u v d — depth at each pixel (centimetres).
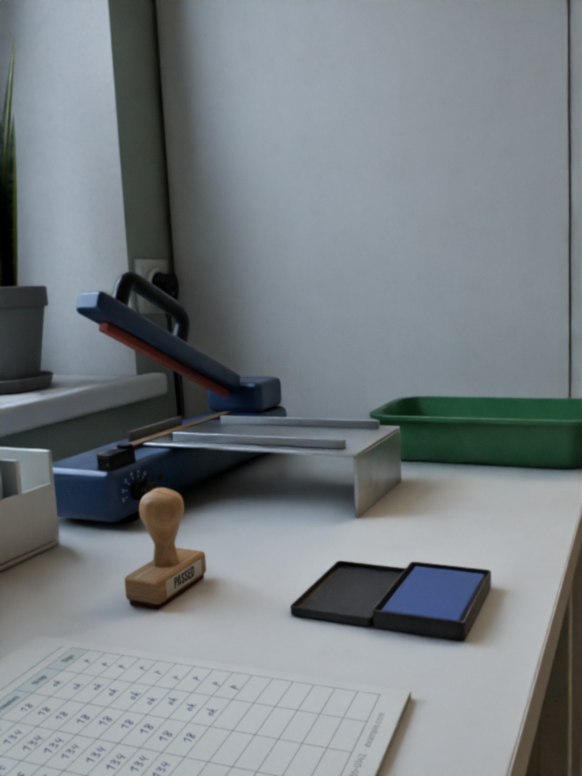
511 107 91.1
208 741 30.9
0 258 95.0
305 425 72.9
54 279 112.1
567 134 88.9
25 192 112.0
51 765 29.8
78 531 61.1
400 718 32.1
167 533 46.5
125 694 34.9
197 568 48.5
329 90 100.5
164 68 110.6
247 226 108.6
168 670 36.9
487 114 92.4
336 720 32.0
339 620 42.0
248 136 106.5
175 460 67.6
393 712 32.3
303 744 30.4
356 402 105.4
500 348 95.9
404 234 99.0
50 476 57.0
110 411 102.9
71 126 106.7
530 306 93.6
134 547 56.5
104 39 102.3
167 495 46.4
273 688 34.8
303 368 108.1
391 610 41.1
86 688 35.6
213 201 110.3
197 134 109.8
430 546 53.5
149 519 46.0
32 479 57.8
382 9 95.9
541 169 90.7
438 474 73.2
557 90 88.7
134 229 107.2
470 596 42.4
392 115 97.4
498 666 36.5
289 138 103.9
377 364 103.3
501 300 95.0
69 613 45.2
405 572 46.3
